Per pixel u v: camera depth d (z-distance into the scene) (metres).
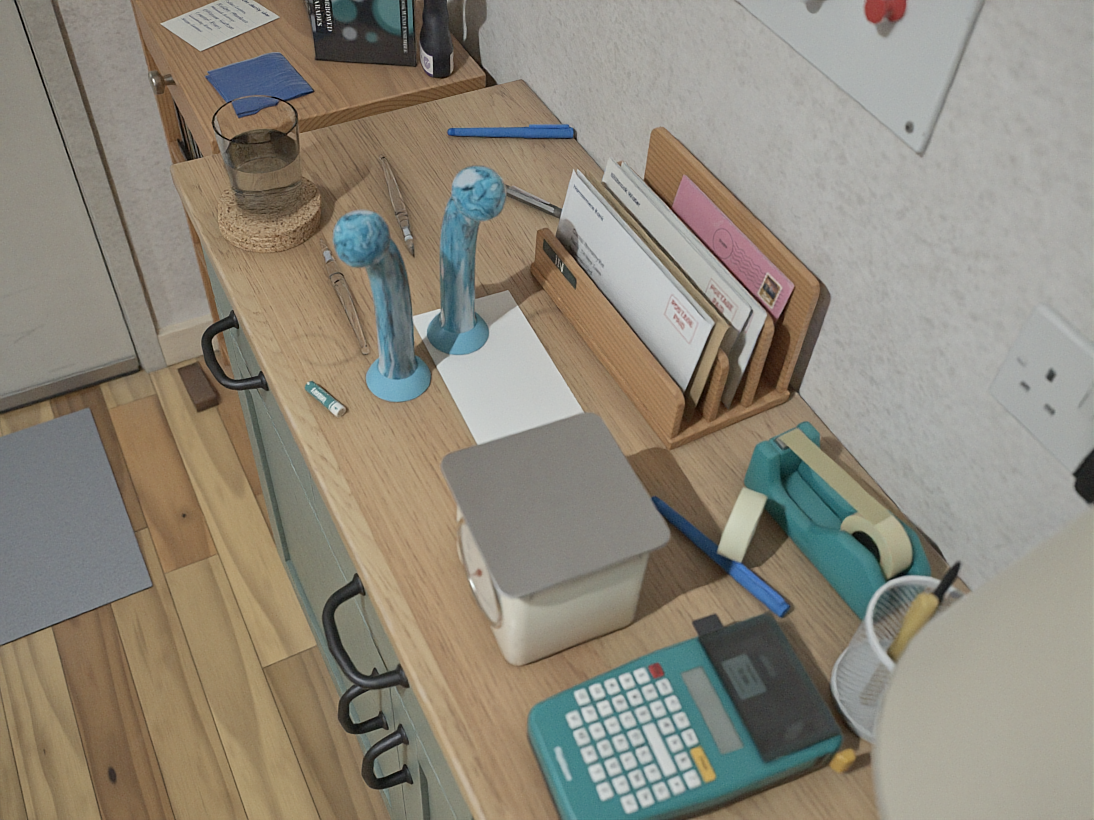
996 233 0.698
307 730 1.618
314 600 1.465
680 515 0.852
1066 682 0.411
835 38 0.761
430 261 1.046
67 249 1.808
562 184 1.136
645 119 1.049
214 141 1.190
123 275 1.880
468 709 0.746
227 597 1.759
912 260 0.777
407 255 1.050
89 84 1.626
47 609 1.722
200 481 1.907
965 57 0.674
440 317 0.962
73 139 1.659
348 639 1.238
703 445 0.913
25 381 1.960
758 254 0.892
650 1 0.973
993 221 0.697
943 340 0.775
